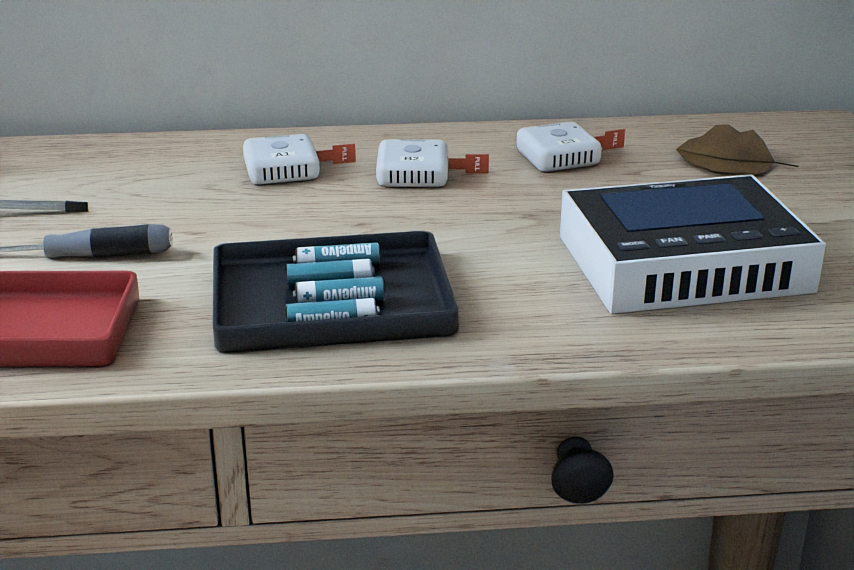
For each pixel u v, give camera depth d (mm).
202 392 618
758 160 870
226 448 681
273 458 685
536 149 854
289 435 678
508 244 761
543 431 693
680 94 970
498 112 963
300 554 1155
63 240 737
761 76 969
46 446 667
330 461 689
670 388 640
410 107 954
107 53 912
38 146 898
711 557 1136
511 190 832
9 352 631
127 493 687
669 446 706
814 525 1178
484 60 942
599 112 971
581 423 693
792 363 643
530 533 1169
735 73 966
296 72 932
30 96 922
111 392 618
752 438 709
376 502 706
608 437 699
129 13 899
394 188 834
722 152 876
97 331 664
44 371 634
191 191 830
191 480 687
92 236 735
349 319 650
